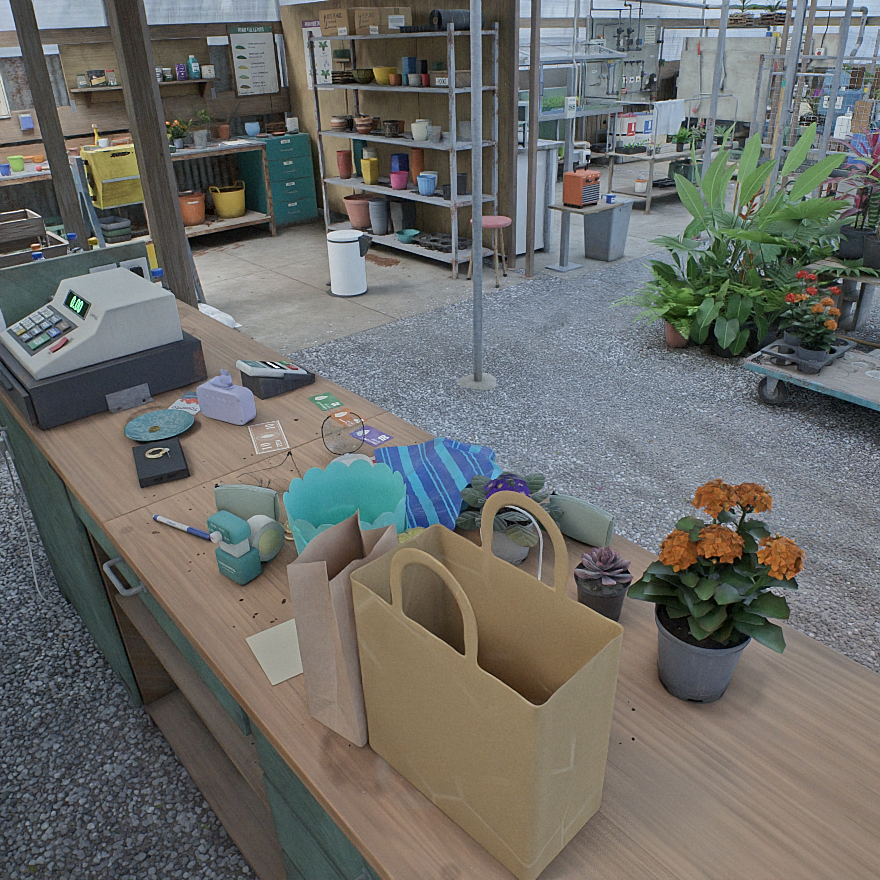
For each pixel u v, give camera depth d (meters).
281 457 1.494
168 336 1.769
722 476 3.114
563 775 0.689
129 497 1.377
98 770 1.921
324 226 7.419
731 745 0.863
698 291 4.211
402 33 5.211
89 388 1.658
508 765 0.665
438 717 0.727
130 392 1.722
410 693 0.751
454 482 1.353
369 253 6.438
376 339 4.613
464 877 0.736
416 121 5.785
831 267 3.931
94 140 6.409
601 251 6.001
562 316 4.905
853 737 0.865
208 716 1.472
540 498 1.133
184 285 2.489
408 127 6.251
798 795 0.802
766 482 3.062
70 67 6.106
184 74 6.603
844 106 9.783
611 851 0.755
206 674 1.162
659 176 9.482
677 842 0.760
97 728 2.042
